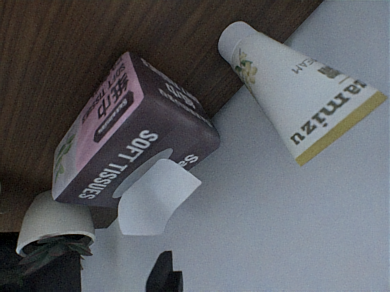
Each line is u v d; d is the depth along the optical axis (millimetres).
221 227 221
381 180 135
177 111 133
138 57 144
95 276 410
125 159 143
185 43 162
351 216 143
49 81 148
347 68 163
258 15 164
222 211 224
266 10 162
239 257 199
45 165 209
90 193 164
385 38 147
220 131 249
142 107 114
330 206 154
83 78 155
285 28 181
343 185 150
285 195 180
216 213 229
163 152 150
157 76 147
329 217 153
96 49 143
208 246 228
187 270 242
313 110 114
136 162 150
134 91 116
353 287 133
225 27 162
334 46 174
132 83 121
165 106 124
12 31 117
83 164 139
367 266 130
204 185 250
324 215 155
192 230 249
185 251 250
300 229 166
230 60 162
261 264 182
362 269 132
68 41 133
